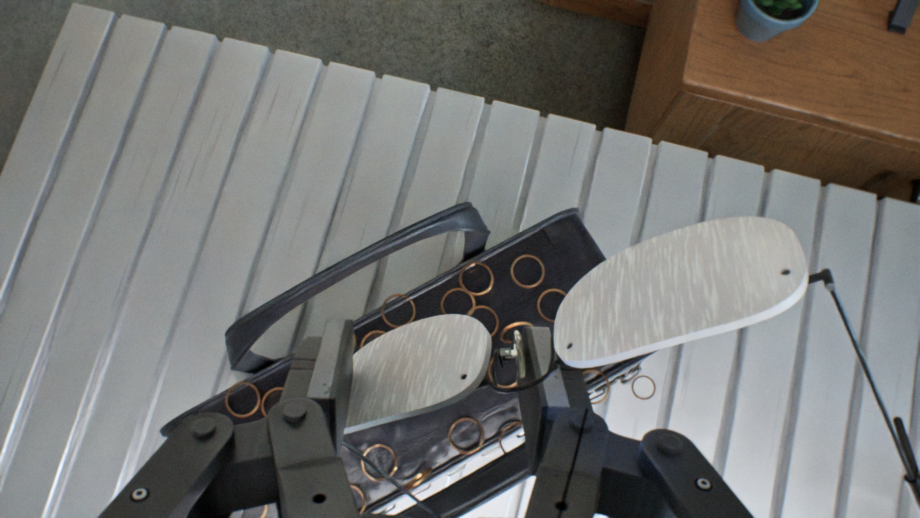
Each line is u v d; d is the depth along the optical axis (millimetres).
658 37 1315
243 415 407
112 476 587
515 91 1550
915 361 606
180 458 138
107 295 620
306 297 333
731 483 585
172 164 655
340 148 649
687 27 1065
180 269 625
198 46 672
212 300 619
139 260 639
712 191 640
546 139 651
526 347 186
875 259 631
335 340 179
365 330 422
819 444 591
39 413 598
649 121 1187
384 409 179
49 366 607
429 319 198
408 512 312
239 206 638
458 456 406
